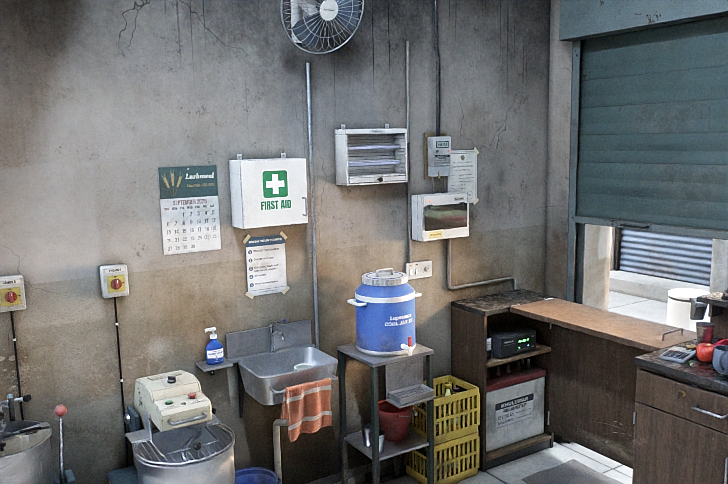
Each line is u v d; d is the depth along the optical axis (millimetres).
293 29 2935
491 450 3865
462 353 3837
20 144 2632
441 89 3660
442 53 3634
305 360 3337
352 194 3447
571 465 3839
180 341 3066
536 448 4009
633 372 3471
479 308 3702
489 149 3890
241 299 3197
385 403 3593
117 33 2768
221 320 3157
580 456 3951
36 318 2738
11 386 2720
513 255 4092
